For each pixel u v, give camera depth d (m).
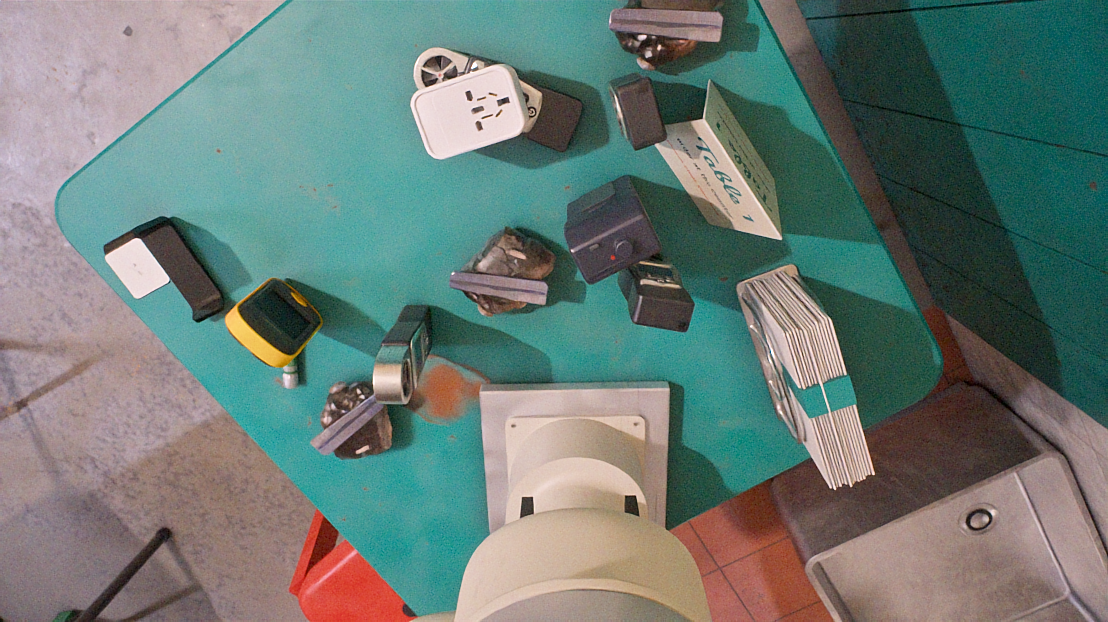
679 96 0.595
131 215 0.642
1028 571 1.566
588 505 0.591
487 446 0.700
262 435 0.723
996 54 0.726
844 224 0.632
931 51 0.854
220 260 0.656
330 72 0.594
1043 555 1.549
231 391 0.705
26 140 1.332
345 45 0.586
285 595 1.713
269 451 0.729
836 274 0.648
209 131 0.614
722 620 1.712
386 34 0.583
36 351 1.491
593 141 0.610
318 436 0.676
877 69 1.040
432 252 0.649
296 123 0.610
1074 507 1.246
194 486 1.605
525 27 0.578
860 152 1.308
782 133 0.604
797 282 0.630
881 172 1.279
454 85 0.523
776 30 1.236
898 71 0.975
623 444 0.667
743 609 1.699
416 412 0.709
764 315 0.602
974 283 1.142
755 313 0.606
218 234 0.647
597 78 0.591
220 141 0.617
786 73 0.587
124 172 0.628
